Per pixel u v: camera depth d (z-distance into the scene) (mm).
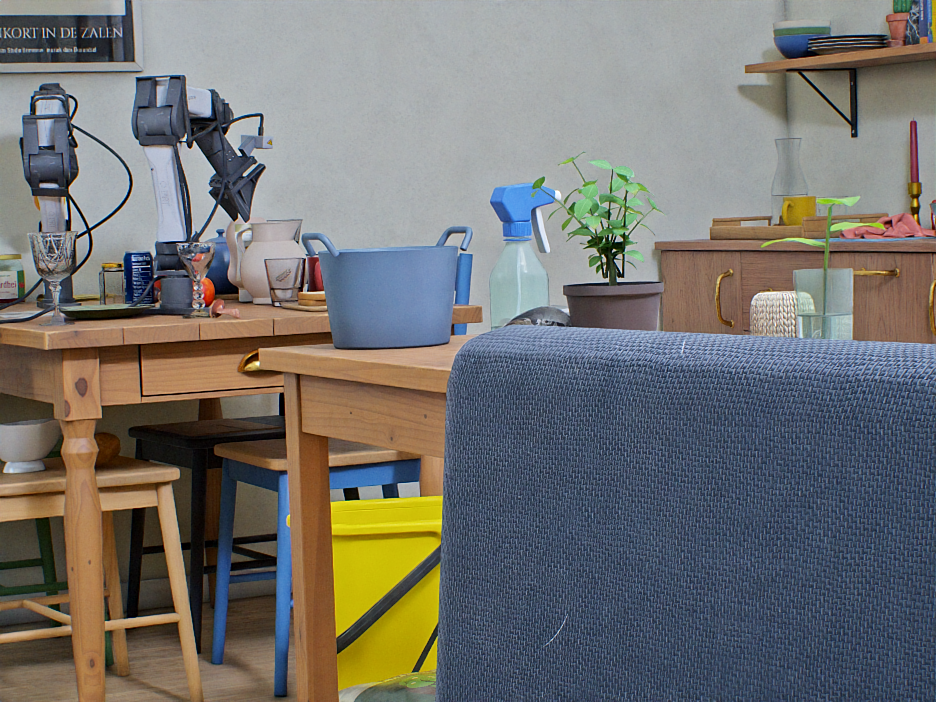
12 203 5575
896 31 5809
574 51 6215
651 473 802
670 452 793
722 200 6434
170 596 5776
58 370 4256
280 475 4684
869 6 6150
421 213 6041
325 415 3185
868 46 5964
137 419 5732
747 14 6444
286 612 4678
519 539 868
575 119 6225
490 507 885
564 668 843
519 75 6147
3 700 4745
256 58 5827
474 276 6114
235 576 5031
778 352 763
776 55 6490
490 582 884
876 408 711
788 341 774
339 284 3189
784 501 744
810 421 734
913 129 5886
